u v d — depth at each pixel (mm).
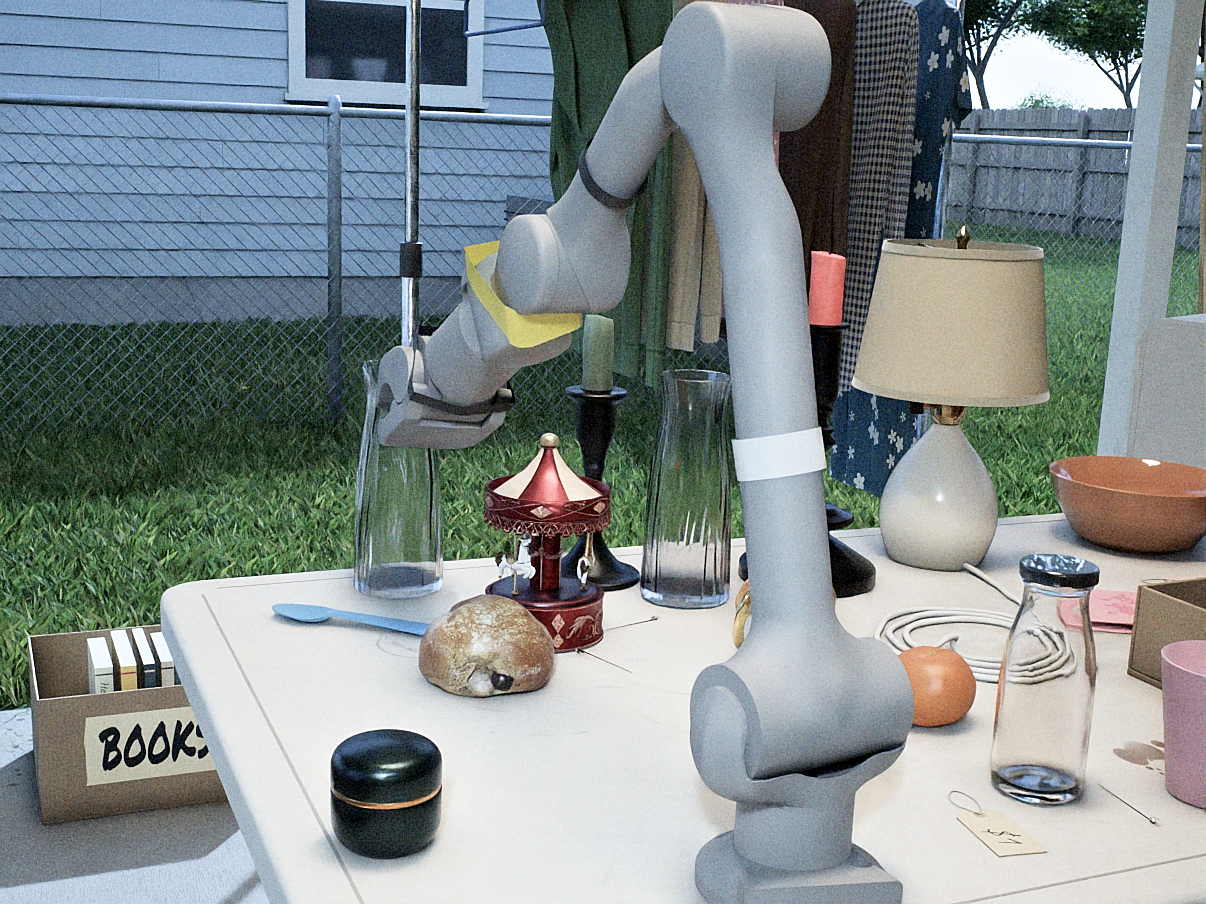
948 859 870
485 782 949
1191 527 1514
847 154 2654
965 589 1407
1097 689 1157
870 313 1451
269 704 1063
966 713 1065
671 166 2493
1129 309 3638
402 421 1152
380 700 1078
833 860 802
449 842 867
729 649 1215
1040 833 908
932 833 902
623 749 1009
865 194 2812
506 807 915
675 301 2729
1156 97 3520
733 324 797
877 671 804
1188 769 949
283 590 1324
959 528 1442
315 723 1032
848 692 786
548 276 949
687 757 1000
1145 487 1659
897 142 2729
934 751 1025
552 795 934
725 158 782
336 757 839
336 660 1156
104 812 2492
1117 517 1517
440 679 1093
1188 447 2560
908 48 2686
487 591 1221
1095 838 904
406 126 2576
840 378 2909
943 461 1452
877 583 1415
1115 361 3691
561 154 2896
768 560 791
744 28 767
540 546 1205
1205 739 935
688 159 2663
